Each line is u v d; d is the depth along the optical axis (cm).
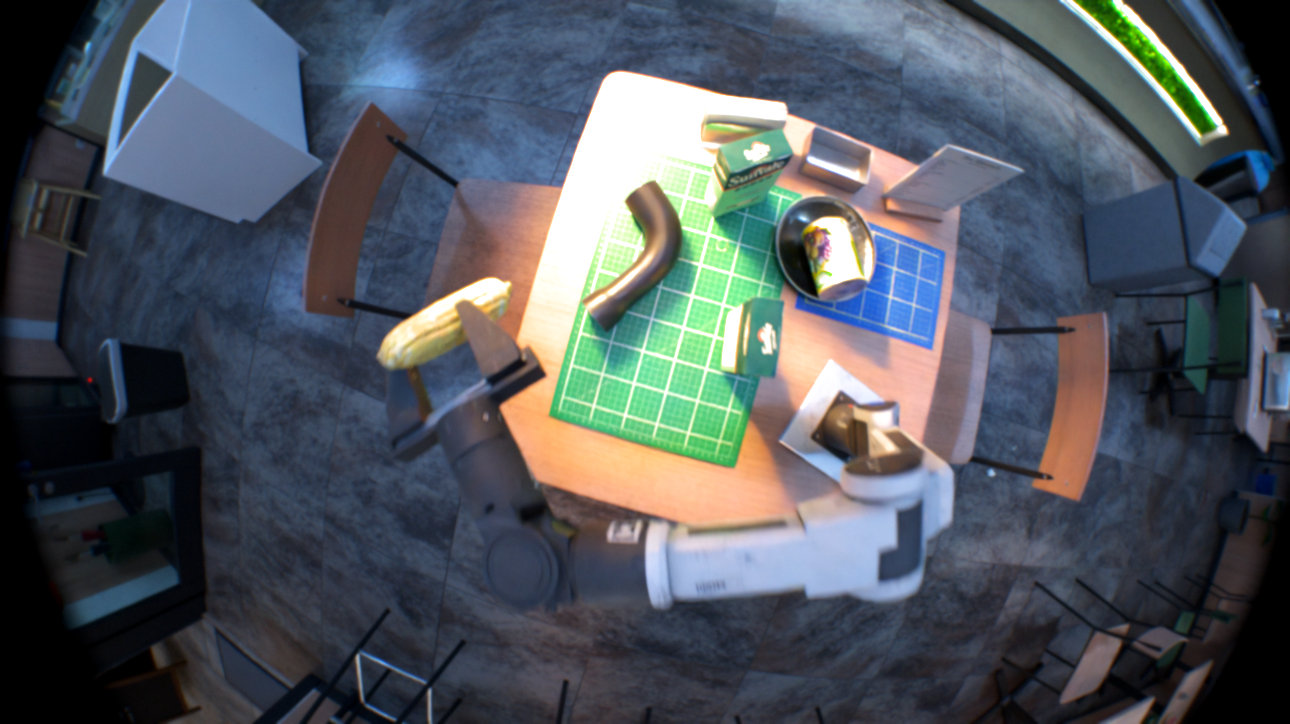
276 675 132.9
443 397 140.9
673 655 136.0
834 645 135.7
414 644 135.7
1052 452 71.6
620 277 62.4
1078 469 62.1
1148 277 108.7
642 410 65.9
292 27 150.9
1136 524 135.9
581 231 67.6
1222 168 108.8
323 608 136.0
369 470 139.5
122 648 64.0
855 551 23.7
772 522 26.7
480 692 134.6
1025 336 141.6
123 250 145.4
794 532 24.9
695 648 136.1
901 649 135.2
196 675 130.3
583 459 65.8
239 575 136.0
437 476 139.5
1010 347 141.4
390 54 148.4
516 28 148.3
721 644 136.2
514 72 147.1
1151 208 99.4
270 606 135.4
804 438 64.6
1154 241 99.9
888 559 24.3
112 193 148.1
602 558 25.3
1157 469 137.4
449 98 146.7
